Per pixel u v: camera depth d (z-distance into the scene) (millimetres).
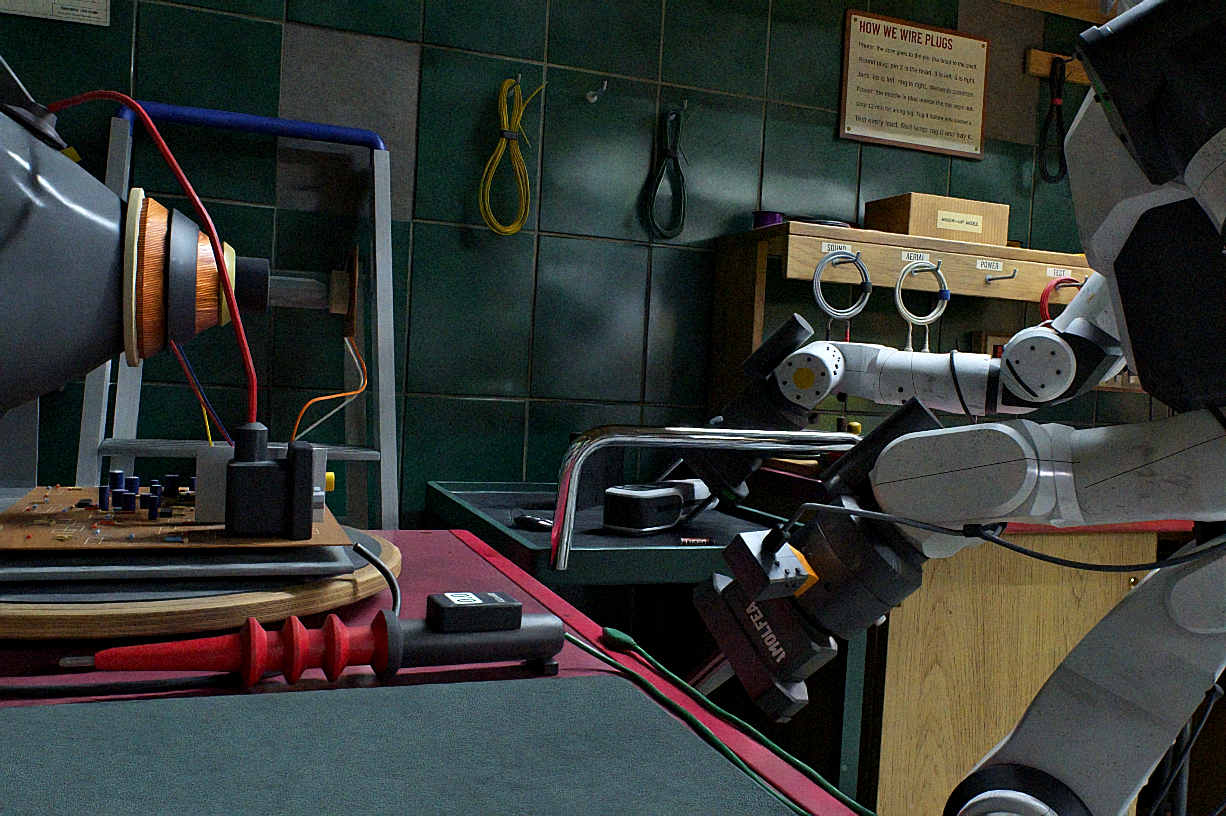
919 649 1315
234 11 1513
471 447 1675
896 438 773
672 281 1783
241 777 433
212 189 1516
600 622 1772
